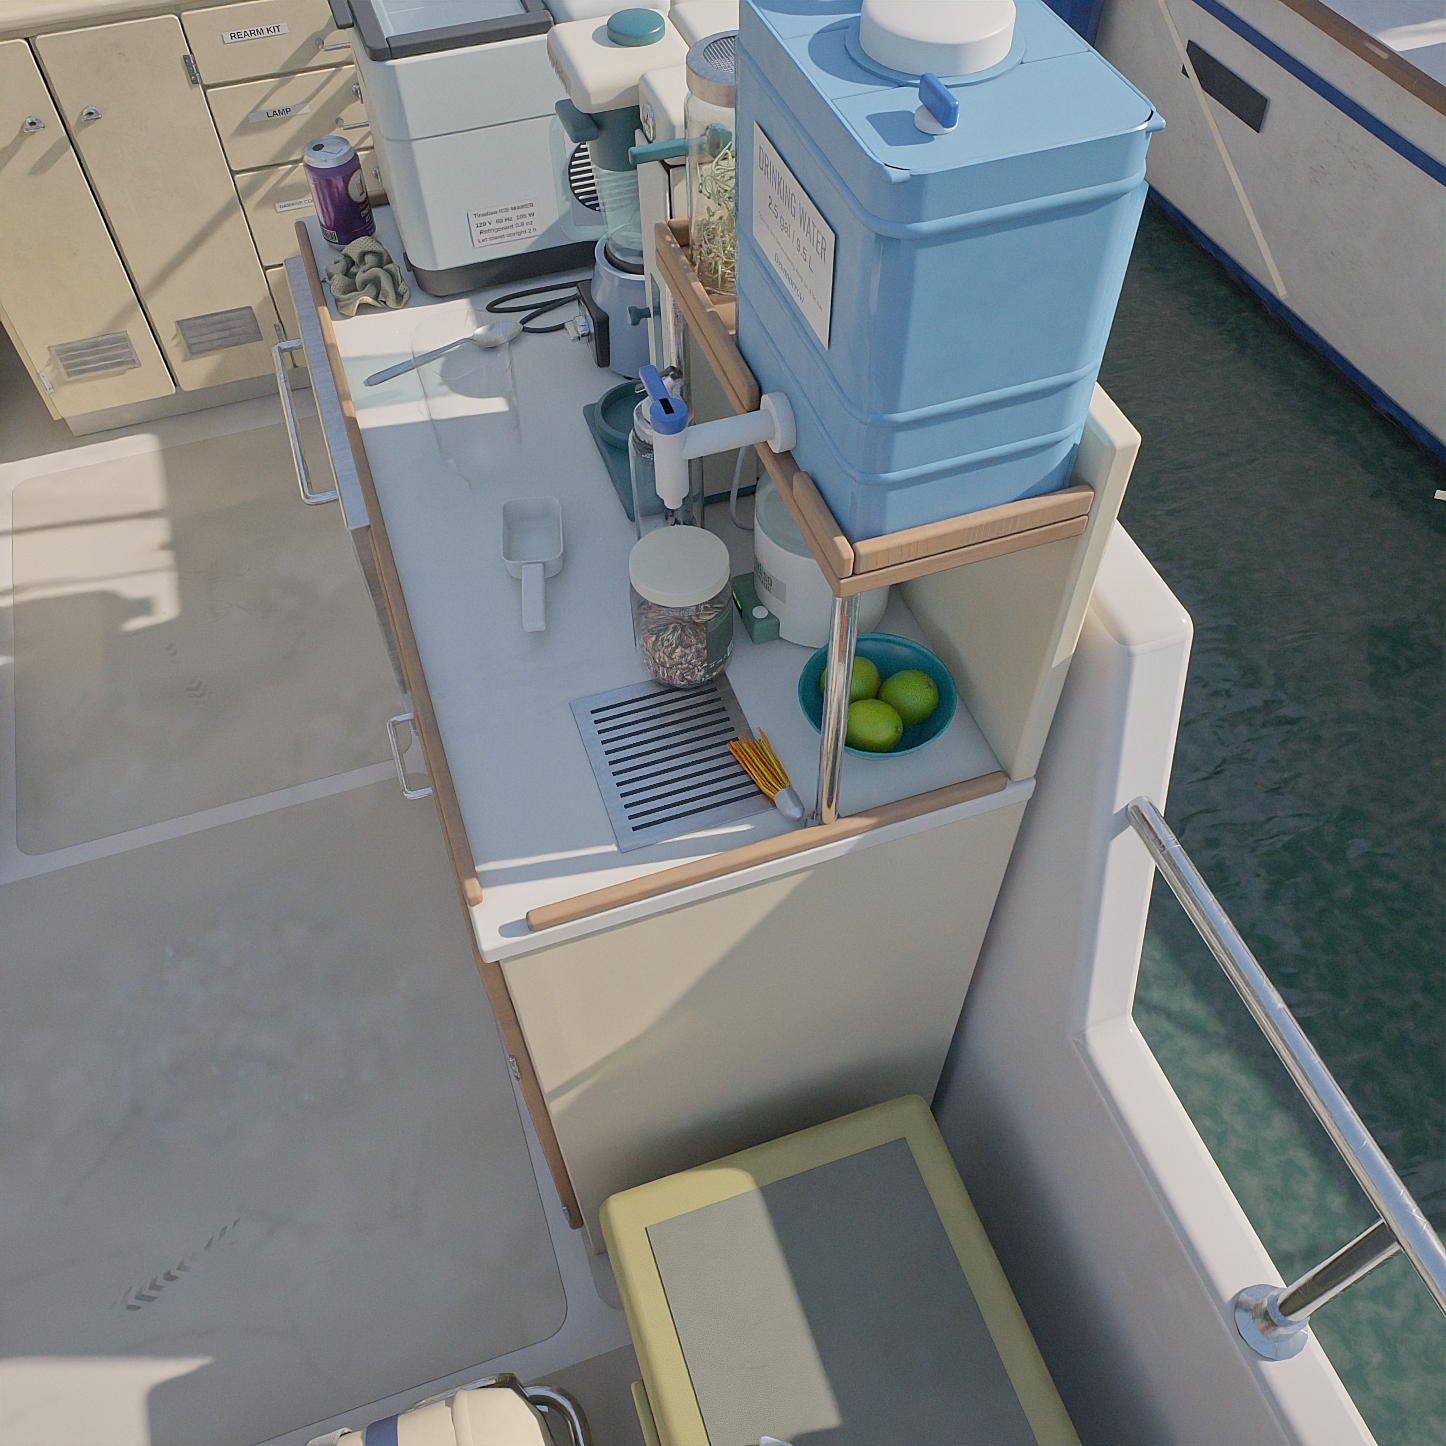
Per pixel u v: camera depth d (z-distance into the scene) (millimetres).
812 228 730
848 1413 1246
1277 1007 946
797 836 1059
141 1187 1811
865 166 642
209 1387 1656
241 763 2252
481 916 1039
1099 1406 1459
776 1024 1338
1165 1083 1218
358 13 1340
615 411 1383
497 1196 1795
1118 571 996
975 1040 1533
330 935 2046
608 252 1366
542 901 1047
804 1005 1324
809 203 724
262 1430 1625
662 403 842
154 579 2523
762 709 1162
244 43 2250
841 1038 1428
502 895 1051
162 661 2396
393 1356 1674
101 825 2179
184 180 2393
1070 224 680
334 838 2155
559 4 1331
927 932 1284
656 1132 1464
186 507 2645
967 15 676
